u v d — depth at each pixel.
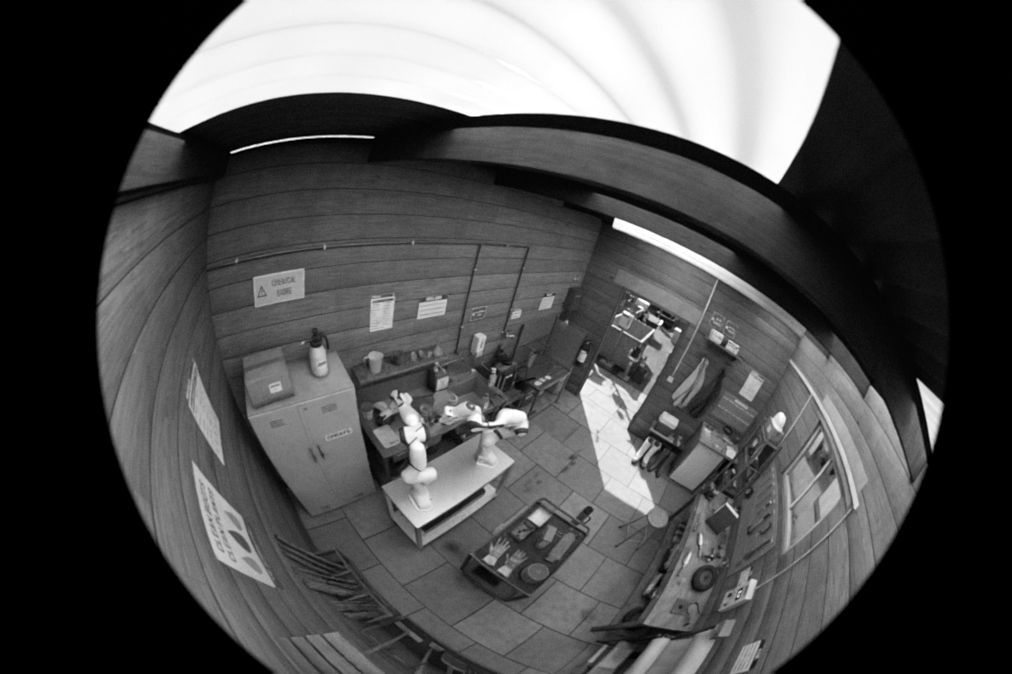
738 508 1.649
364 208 1.444
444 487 1.869
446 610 1.164
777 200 0.286
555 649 0.814
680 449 3.425
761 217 0.326
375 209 1.513
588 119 0.499
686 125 0.334
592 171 0.531
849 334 0.185
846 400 0.654
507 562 1.332
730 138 0.306
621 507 2.815
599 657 0.608
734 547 1.154
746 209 0.345
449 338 2.723
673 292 3.587
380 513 1.955
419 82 0.402
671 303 3.631
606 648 0.742
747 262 1.145
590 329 4.529
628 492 3.070
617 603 1.416
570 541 1.584
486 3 0.113
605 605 1.408
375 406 2.143
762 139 0.187
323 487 1.495
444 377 2.690
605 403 4.913
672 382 3.774
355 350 1.892
